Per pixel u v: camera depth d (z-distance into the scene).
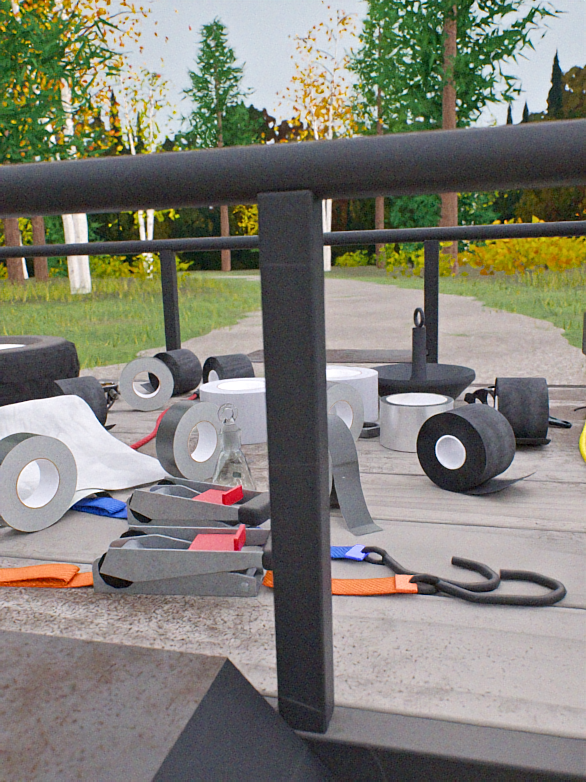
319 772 0.372
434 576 0.535
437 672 0.434
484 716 0.391
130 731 0.323
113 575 0.545
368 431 1.000
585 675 0.426
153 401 1.245
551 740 0.370
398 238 1.367
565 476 0.805
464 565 0.573
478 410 0.766
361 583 0.550
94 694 0.352
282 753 0.361
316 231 0.335
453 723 0.386
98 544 0.653
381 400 0.961
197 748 0.322
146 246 1.507
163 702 0.344
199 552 0.532
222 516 0.634
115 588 0.552
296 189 0.330
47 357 1.301
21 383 1.257
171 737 0.318
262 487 0.802
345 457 0.690
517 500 0.732
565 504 0.715
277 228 0.333
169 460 0.798
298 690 0.379
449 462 0.773
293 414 0.349
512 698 0.406
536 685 0.417
